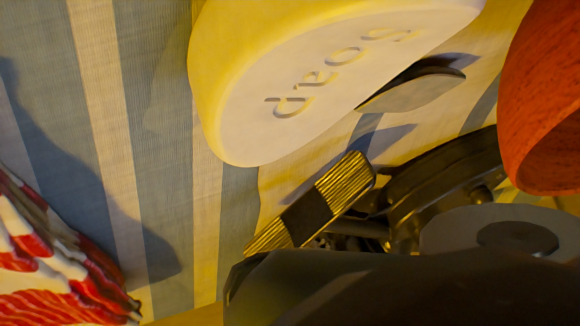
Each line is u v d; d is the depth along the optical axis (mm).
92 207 396
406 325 63
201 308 602
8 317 429
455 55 381
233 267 156
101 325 459
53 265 379
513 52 311
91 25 287
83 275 399
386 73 307
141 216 420
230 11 280
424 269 69
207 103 295
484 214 156
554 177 356
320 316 67
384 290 68
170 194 409
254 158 317
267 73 284
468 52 382
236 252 498
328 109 314
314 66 289
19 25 276
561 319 62
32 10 272
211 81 290
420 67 370
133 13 289
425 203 448
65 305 418
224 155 310
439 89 381
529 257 73
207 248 479
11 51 286
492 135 454
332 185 417
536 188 346
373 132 420
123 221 418
